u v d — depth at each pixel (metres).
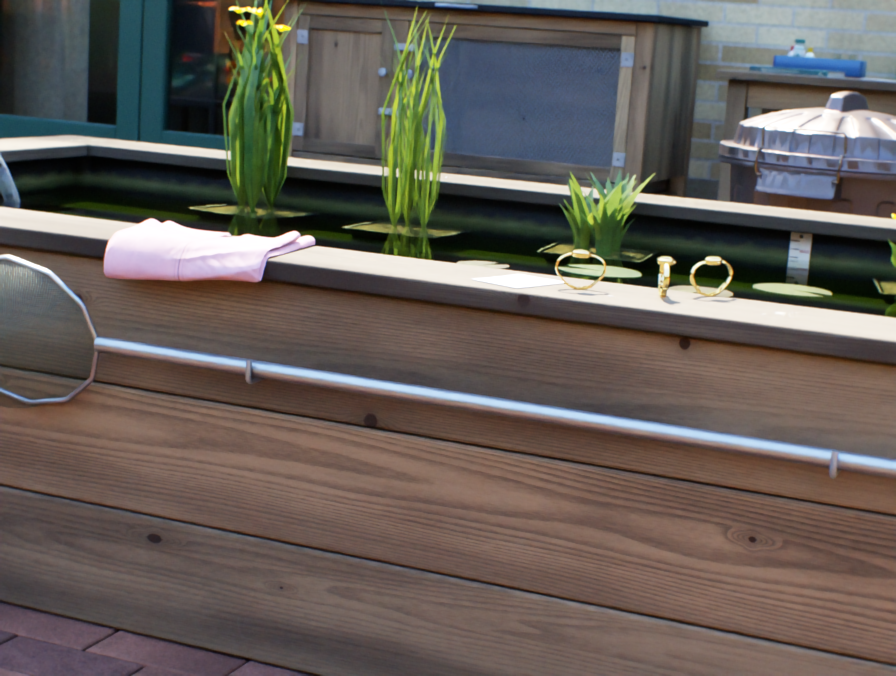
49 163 3.664
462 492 2.084
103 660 2.220
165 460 2.253
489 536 2.078
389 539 2.135
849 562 1.903
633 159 4.814
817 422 1.893
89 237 2.232
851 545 1.899
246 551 2.224
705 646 1.987
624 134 4.815
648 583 2.004
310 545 2.184
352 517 2.152
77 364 2.218
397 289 2.061
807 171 3.369
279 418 2.173
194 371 2.214
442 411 2.078
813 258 3.156
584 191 3.350
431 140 5.352
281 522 2.195
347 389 2.083
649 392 1.967
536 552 2.056
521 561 2.066
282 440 2.176
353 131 5.165
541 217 3.361
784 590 1.938
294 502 2.183
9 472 2.362
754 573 1.949
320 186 3.548
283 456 2.179
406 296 2.058
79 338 2.280
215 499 2.231
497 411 2.007
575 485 2.022
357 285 2.082
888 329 1.903
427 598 2.126
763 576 1.946
